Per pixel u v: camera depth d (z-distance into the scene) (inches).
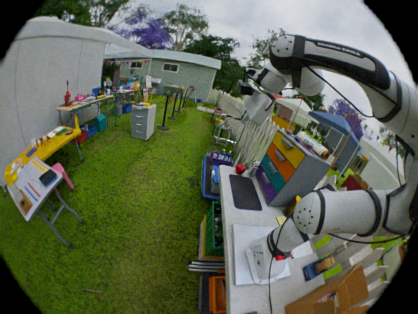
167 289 24.08
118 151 70.94
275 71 10.01
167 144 94.39
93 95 70.53
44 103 31.80
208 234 34.15
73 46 31.87
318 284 9.35
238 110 118.13
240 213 24.04
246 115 14.69
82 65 51.45
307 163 19.97
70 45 28.75
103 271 20.89
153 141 91.79
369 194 4.10
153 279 25.69
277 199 25.71
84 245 23.66
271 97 10.51
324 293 4.55
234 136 114.06
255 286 11.64
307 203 8.39
